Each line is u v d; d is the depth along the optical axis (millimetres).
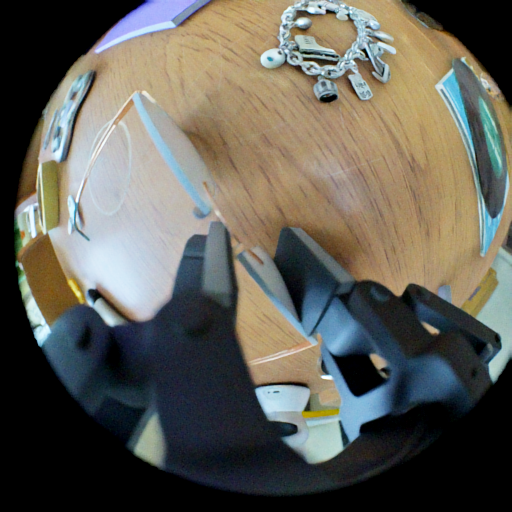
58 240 78
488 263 91
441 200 67
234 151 62
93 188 63
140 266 82
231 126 58
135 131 54
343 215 71
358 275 83
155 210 70
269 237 75
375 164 63
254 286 84
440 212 70
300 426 85
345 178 66
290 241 60
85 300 108
